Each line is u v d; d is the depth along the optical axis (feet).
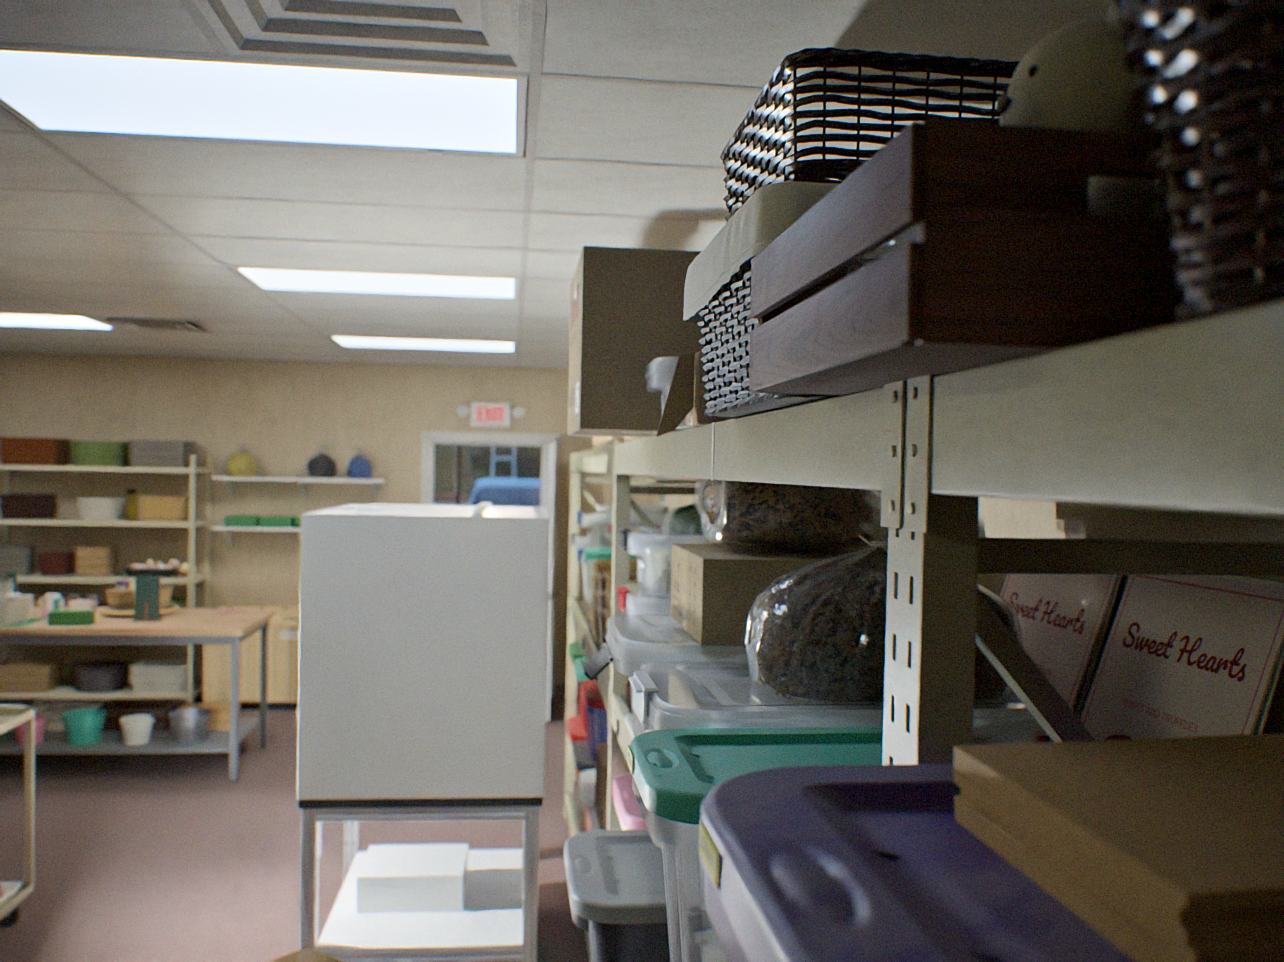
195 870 16.308
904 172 2.110
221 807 19.324
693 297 4.862
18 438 26.224
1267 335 1.511
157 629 20.494
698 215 11.306
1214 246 1.597
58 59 7.184
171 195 10.832
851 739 4.703
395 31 6.888
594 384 7.093
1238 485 1.568
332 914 12.965
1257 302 1.559
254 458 28.178
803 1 6.092
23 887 14.338
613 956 7.285
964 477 2.529
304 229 12.380
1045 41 2.415
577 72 7.270
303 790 11.914
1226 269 1.604
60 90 7.790
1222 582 5.597
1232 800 1.967
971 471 2.491
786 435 4.184
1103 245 2.127
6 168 9.914
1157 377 1.773
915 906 1.834
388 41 6.942
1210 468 1.632
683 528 9.968
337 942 12.205
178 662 28.041
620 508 10.988
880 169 2.250
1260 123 1.515
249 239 12.957
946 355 2.283
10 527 27.463
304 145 9.045
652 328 7.133
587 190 10.381
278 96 7.863
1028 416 2.219
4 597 21.511
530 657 12.165
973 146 2.090
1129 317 2.137
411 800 12.067
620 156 9.222
